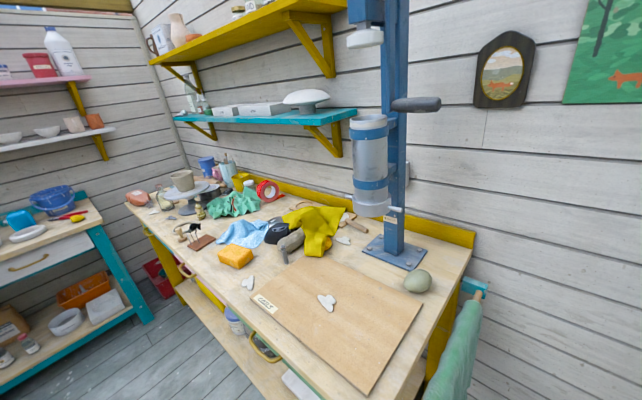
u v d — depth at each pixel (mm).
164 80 1972
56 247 1371
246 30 904
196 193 1243
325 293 702
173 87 1898
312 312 650
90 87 1749
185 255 971
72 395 1410
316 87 996
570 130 566
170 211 1363
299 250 913
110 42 1776
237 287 781
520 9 545
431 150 791
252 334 730
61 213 1586
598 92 513
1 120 1496
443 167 787
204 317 1541
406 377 502
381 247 860
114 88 1840
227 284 798
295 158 1258
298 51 986
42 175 1662
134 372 1487
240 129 1496
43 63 1464
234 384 1360
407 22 565
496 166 690
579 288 672
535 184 647
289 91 1104
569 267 668
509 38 557
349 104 925
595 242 613
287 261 846
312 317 636
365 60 820
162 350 1595
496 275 808
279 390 1125
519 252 736
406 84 620
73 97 1681
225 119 1171
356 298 673
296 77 1045
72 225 1423
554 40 529
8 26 1448
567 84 537
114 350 1636
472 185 750
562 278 689
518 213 698
